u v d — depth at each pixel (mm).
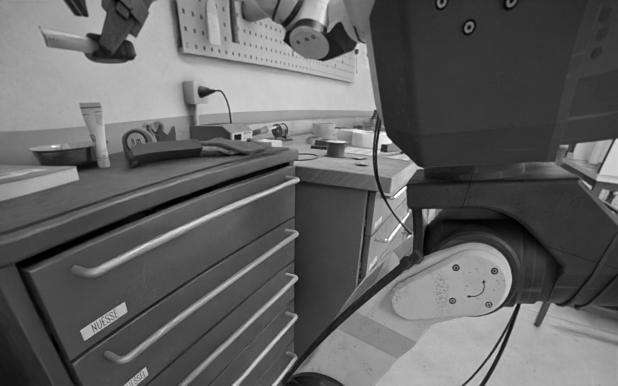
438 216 409
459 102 260
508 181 313
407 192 358
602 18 209
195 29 875
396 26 242
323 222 909
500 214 382
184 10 825
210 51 951
